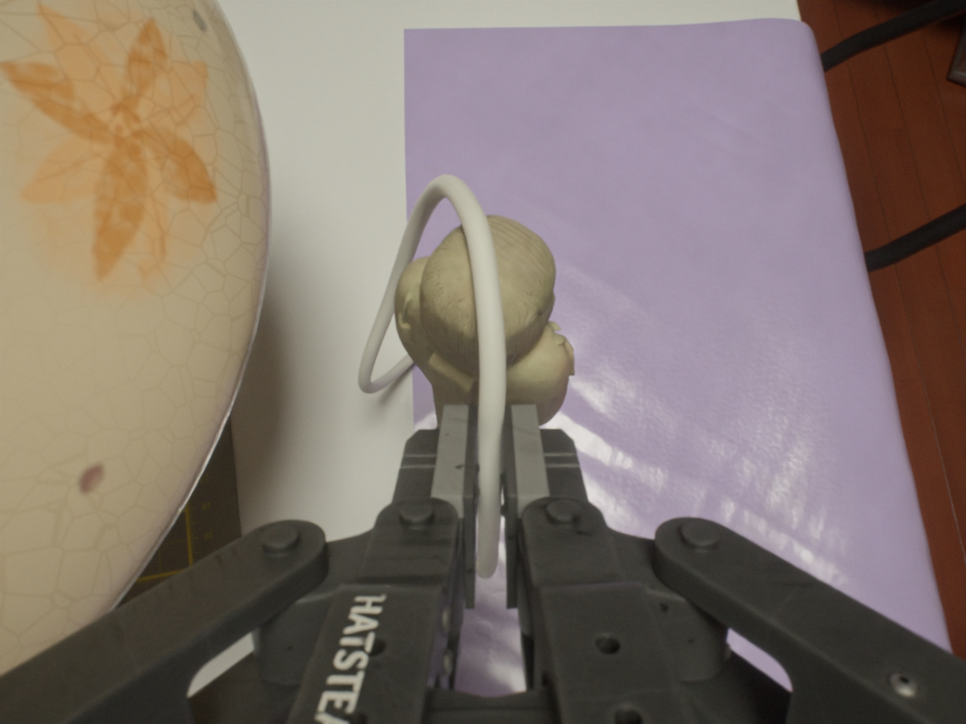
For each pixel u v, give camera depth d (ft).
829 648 0.251
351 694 0.211
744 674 0.321
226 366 0.463
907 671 0.241
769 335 1.106
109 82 0.425
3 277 0.369
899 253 1.935
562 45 1.257
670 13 1.291
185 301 0.434
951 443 3.464
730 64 1.252
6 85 0.391
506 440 0.408
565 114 1.216
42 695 0.232
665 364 1.092
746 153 1.198
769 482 1.042
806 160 1.190
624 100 1.229
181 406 0.434
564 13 1.281
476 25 1.265
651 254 1.146
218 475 1.007
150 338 0.415
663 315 1.116
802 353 1.095
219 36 0.519
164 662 0.248
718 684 0.316
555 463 0.409
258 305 0.495
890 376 1.123
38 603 0.390
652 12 1.290
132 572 0.436
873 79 4.075
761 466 1.049
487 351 0.421
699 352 1.100
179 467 0.441
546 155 1.191
